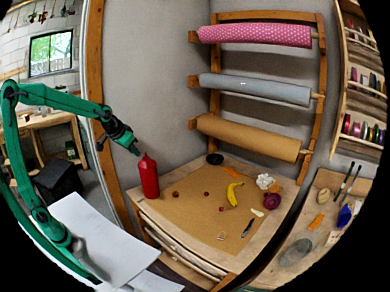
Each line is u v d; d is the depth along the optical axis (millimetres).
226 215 635
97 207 1583
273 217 568
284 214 565
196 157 1204
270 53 823
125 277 281
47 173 1384
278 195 613
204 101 1145
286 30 522
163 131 960
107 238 455
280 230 871
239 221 589
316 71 650
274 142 655
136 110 822
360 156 449
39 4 1501
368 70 364
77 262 224
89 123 678
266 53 840
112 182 768
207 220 616
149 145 912
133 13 697
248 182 847
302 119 754
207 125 899
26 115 1692
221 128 842
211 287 583
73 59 2364
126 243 454
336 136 468
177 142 1049
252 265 851
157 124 924
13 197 93
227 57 1025
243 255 404
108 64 681
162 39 839
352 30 311
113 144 765
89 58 602
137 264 360
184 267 819
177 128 1027
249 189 790
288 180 800
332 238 242
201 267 582
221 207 653
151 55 818
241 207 672
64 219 471
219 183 863
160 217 634
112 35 660
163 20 816
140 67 792
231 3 905
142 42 769
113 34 662
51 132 2267
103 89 689
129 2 666
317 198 560
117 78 724
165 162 1013
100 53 631
